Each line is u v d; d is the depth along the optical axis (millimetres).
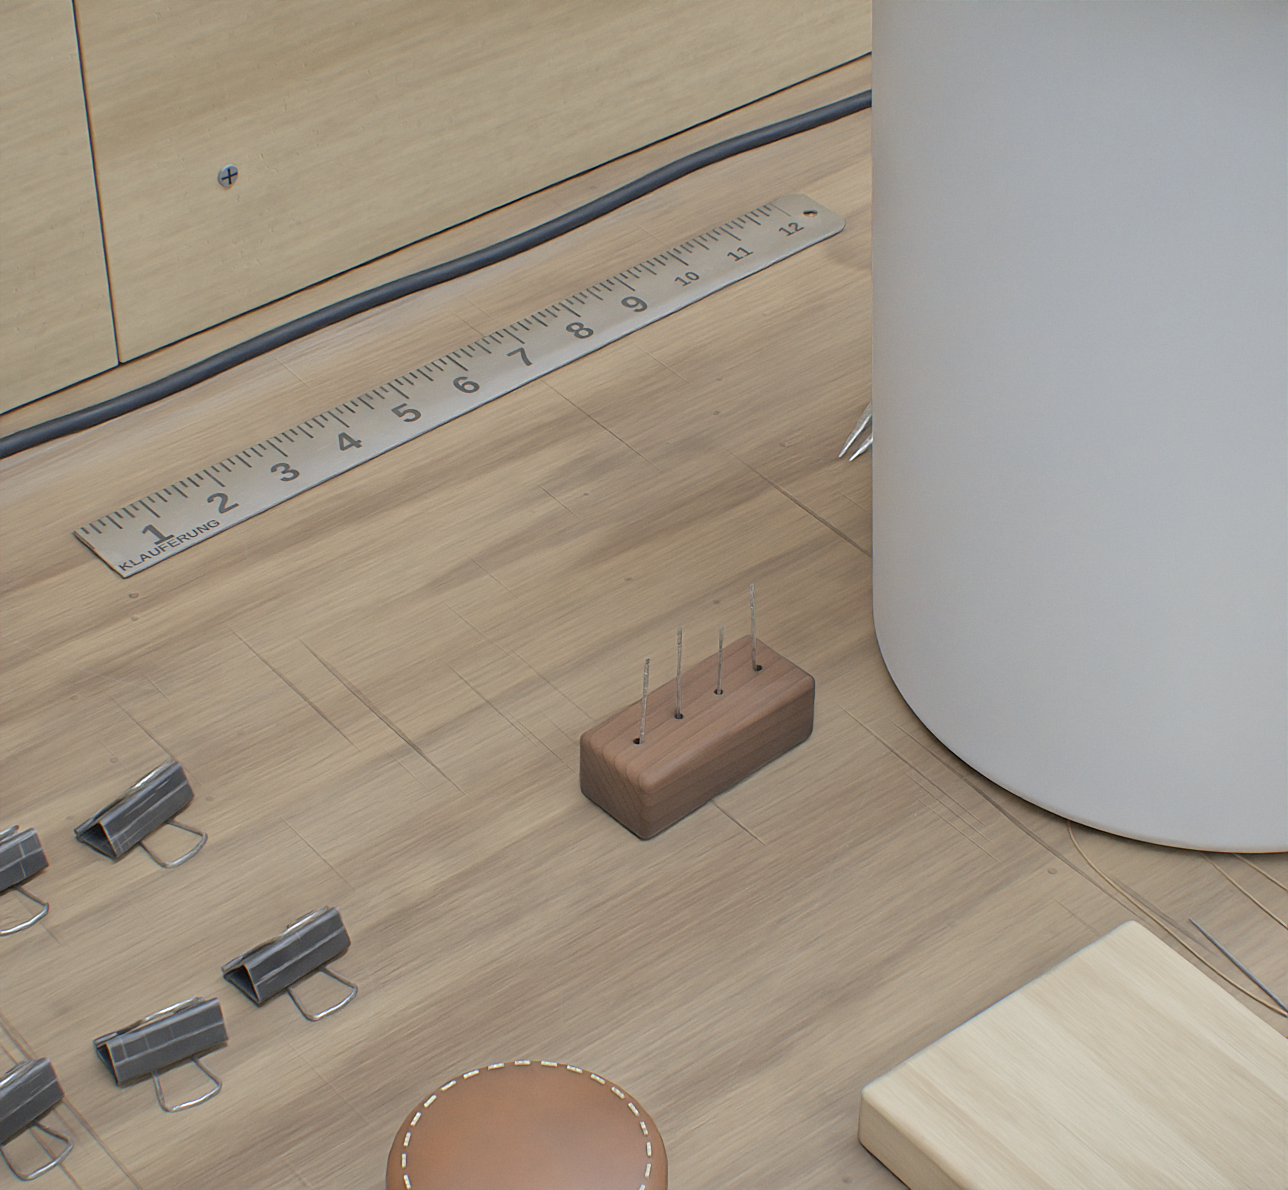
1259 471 784
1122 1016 807
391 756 917
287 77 1051
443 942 858
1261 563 804
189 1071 822
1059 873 879
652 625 964
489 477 1023
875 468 910
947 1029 833
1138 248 753
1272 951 855
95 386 1063
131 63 1006
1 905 870
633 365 1073
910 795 904
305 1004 840
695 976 848
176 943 858
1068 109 741
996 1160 770
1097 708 855
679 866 881
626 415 1050
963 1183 766
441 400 1053
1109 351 777
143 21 1001
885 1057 825
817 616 967
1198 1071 792
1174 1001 811
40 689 941
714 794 900
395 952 855
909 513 879
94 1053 827
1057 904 869
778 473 1025
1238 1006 810
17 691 940
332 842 889
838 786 907
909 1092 787
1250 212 734
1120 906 869
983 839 890
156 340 1074
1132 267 757
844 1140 803
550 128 1143
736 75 1193
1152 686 841
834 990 844
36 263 1024
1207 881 876
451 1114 768
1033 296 782
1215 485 790
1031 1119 780
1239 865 881
